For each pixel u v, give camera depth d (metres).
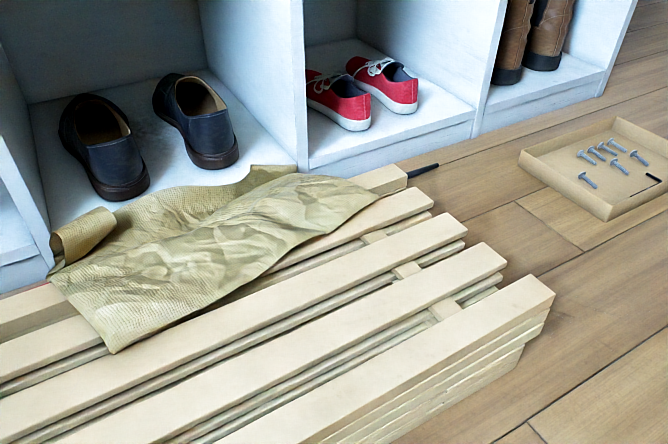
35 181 0.599
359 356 0.450
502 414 0.468
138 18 0.839
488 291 0.511
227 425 0.398
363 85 0.862
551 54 0.919
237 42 0.752
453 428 0.457
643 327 0.548
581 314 0.562
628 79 1.062
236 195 0.667
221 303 0.478
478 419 0.464
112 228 0.555
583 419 0.464
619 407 0.473
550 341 0.533
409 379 0.392
